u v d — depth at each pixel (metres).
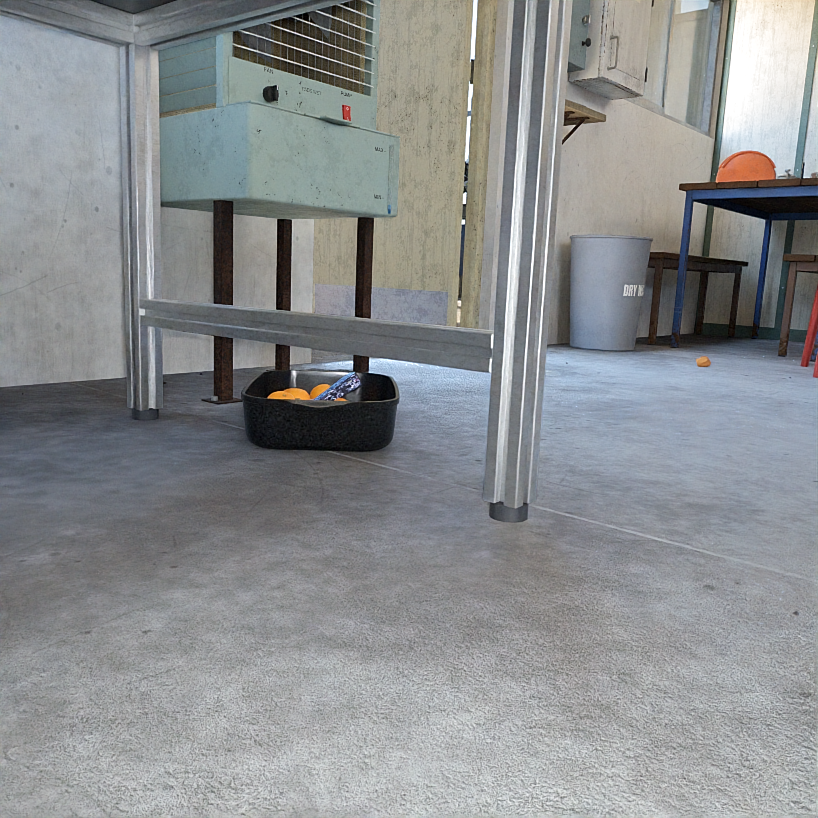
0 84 1.620
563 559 0.805
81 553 0.764
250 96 1.573
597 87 3.332
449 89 3.000
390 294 3.326
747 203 3.884
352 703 0.520
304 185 1.608
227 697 0.521
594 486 1.097
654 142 3.964
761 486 1.138
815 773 0.466
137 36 1.285
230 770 0.445
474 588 0.720
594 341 3.265
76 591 0.676
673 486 1.116
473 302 3.072
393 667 0.570
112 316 1.883
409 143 3.168
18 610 0.635
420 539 0.847
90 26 1.233
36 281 1.734
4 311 1.692
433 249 3.136
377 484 1.059
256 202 1.589
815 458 1.344
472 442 1.352
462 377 2.210
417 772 0.451
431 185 3.110
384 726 0.495
